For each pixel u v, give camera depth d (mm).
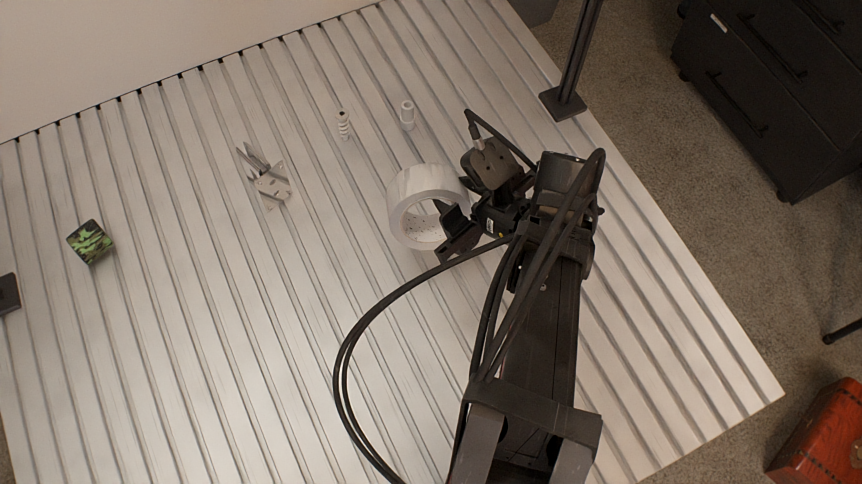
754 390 880
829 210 1812
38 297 943
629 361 901
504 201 734
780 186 1761
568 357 480
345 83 1119
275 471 848
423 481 832
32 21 912
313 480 832
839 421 1412
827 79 1446
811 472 1362
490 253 976
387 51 1151
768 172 1785
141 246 982
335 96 1122
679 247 980
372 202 1015
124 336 918
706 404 873
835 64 1408
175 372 903
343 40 1163
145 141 1068
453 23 1181
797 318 1666
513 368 463
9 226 1005
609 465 839
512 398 425
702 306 948
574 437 412
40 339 914
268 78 1125
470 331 922
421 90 1112
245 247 994
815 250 1755
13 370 899
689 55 1867
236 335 919
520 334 494
